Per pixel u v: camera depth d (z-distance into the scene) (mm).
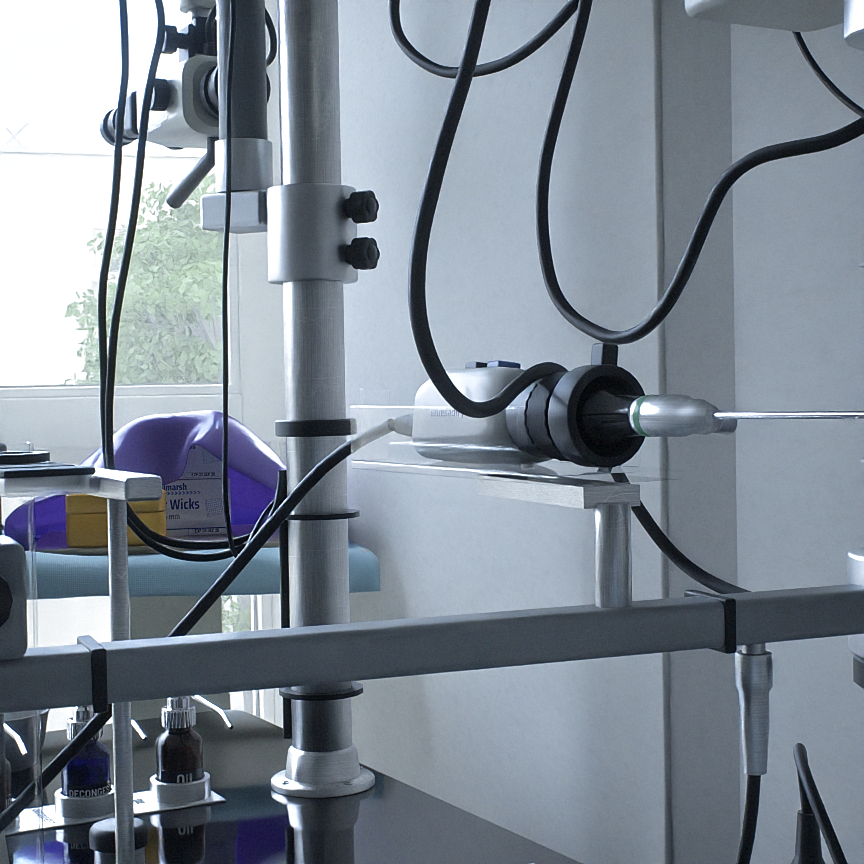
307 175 1134
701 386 1001
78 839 1037
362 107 1669
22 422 2054
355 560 1577
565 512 1173
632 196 1050
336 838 1029
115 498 629
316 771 1141
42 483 722
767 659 601
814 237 894
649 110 1023
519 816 1280
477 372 667
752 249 960
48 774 732
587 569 1137
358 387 1713
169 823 1071
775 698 948
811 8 685
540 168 715
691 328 1005
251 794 1144
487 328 1322
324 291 1138
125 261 1097
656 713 1036
